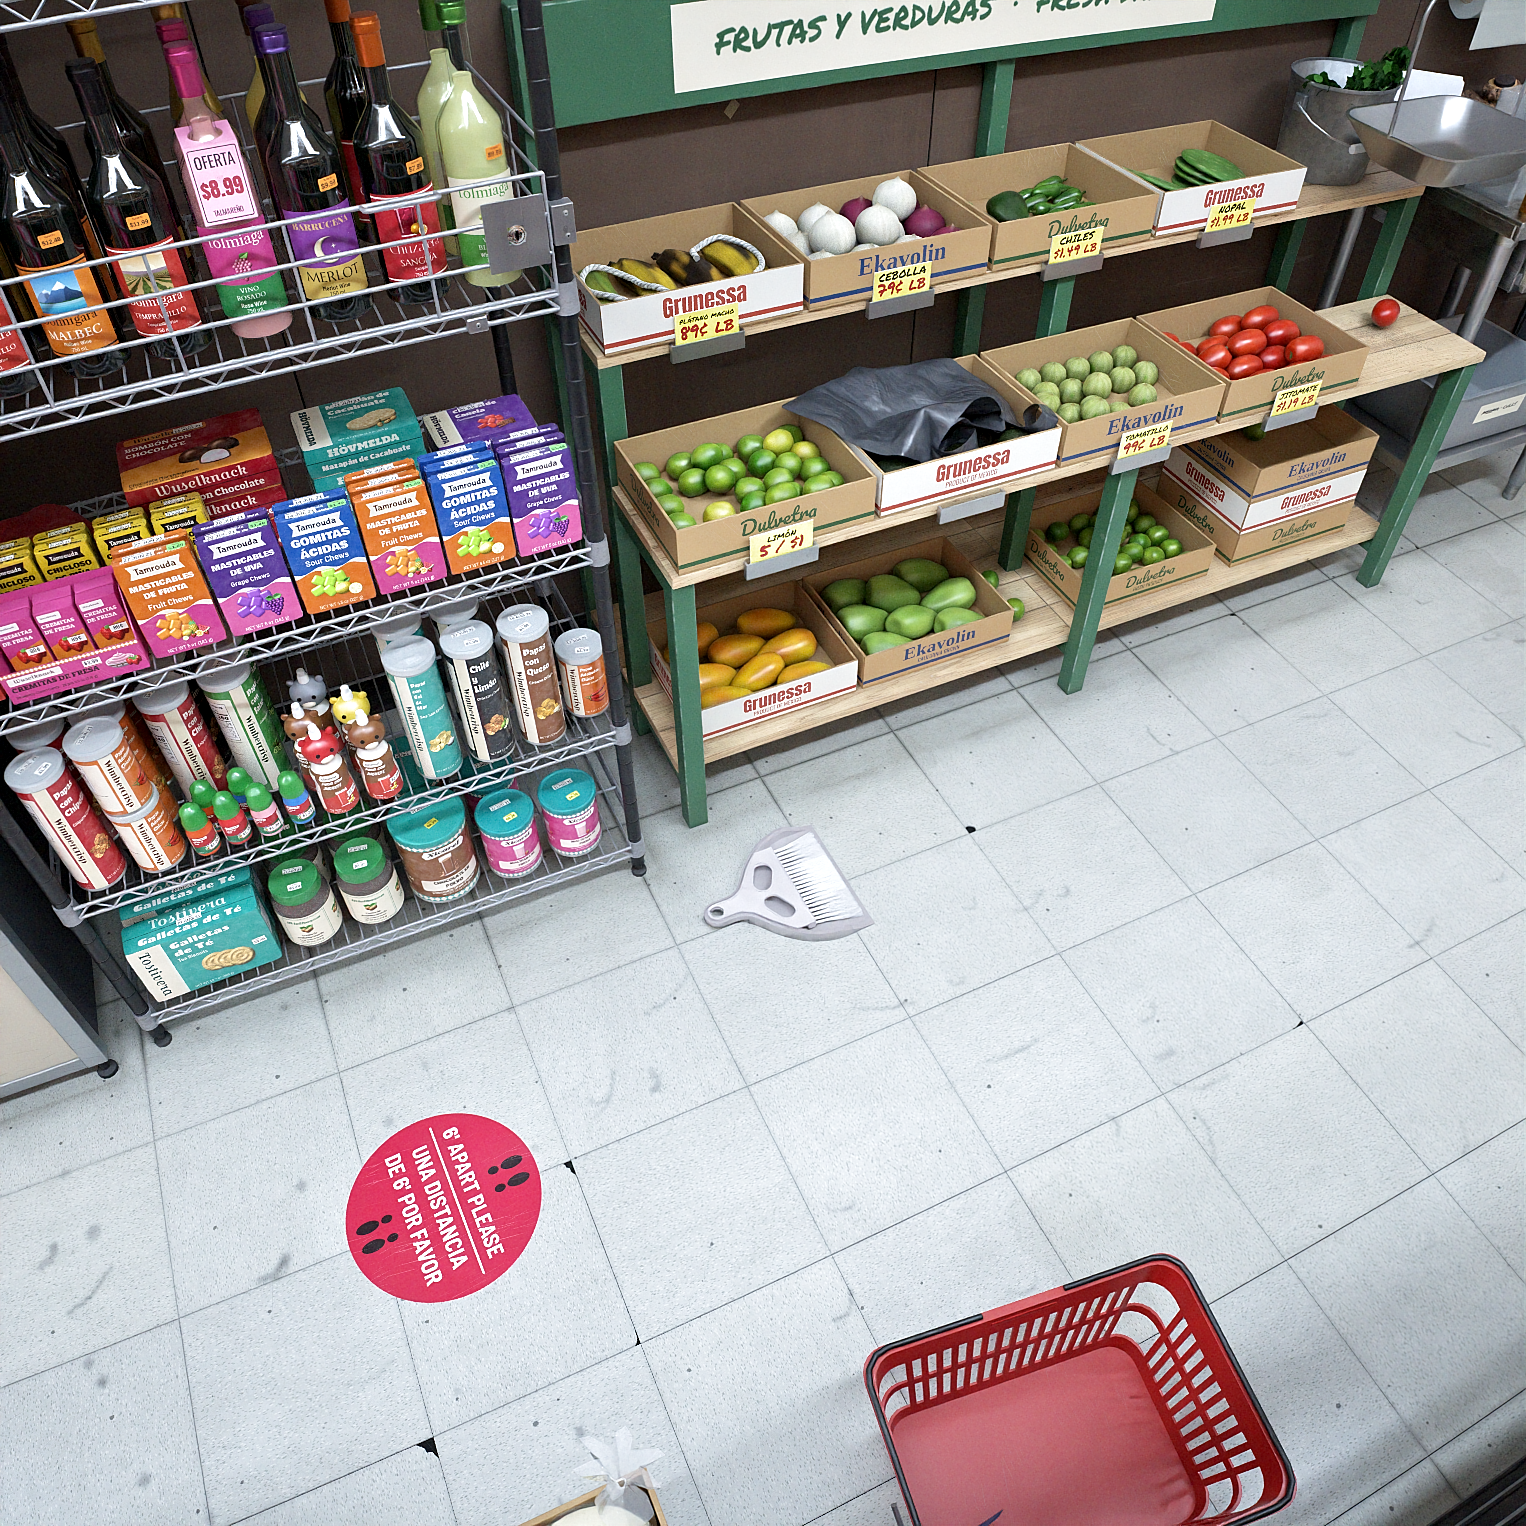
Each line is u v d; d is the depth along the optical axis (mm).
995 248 2010
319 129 1201
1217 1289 1699
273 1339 1657
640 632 2276
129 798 1624
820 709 2326
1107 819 2313
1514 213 2280
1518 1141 1844
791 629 2397
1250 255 2710
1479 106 2183
